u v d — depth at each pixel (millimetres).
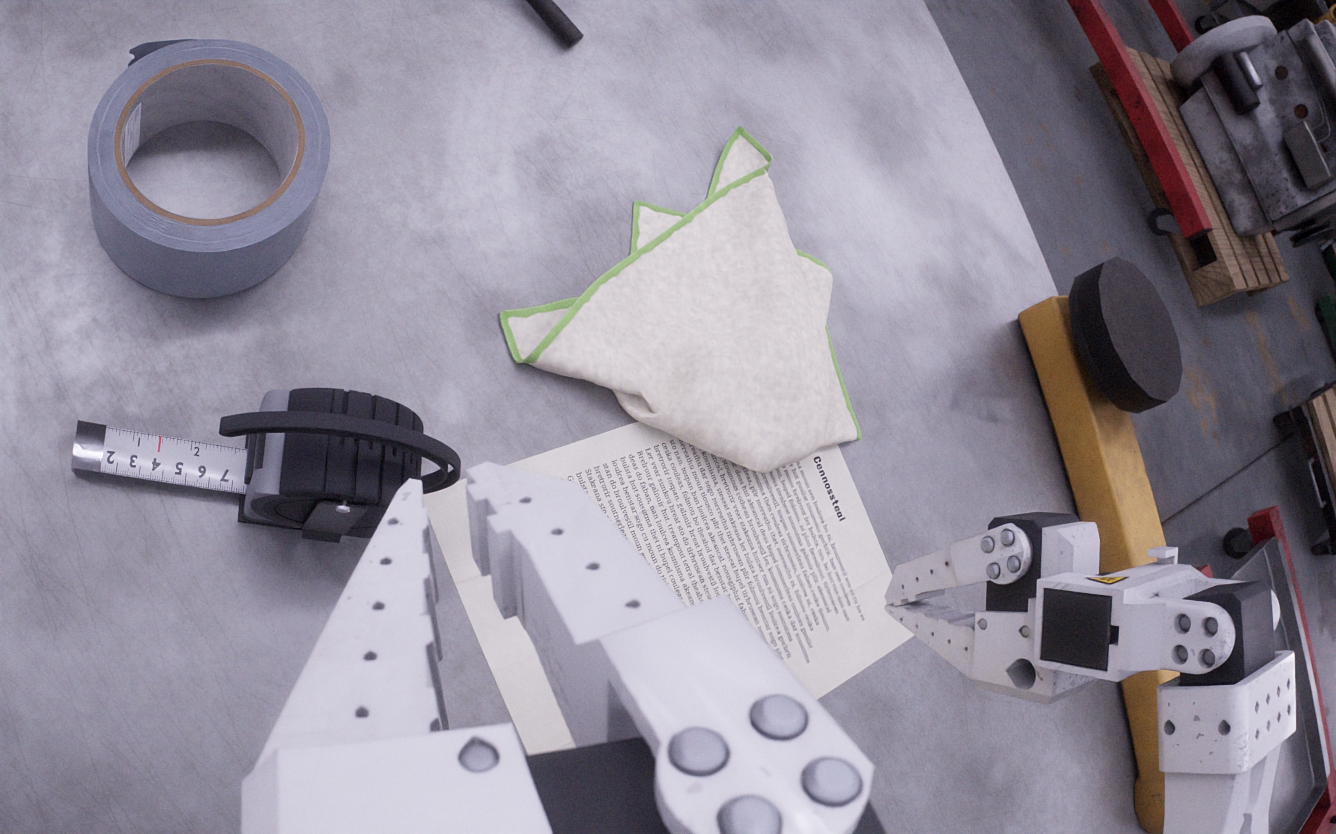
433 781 88
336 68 432
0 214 320
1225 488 2123
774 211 534
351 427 293
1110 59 2289
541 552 131
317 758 88
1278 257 2564
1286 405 2556
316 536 349
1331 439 2351
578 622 118
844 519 507
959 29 2113
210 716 313
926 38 730
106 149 314
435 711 103
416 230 429
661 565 440
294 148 369
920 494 545
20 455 301
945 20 2091
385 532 135
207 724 311
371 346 399
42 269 326
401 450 327
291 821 81
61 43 354
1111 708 584
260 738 320
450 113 460
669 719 93
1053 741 543
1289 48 2091
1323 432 2320
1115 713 585
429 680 113
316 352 385
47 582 293
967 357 610
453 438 406
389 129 438
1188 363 2201
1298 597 1872
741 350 471
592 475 436
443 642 374
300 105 367
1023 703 538
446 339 420
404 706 104
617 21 544
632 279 482
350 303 400
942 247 636
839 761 88
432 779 88
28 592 288
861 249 588
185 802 295
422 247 428
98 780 279
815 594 481
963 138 702
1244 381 2395
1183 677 256
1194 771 236
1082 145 2260
